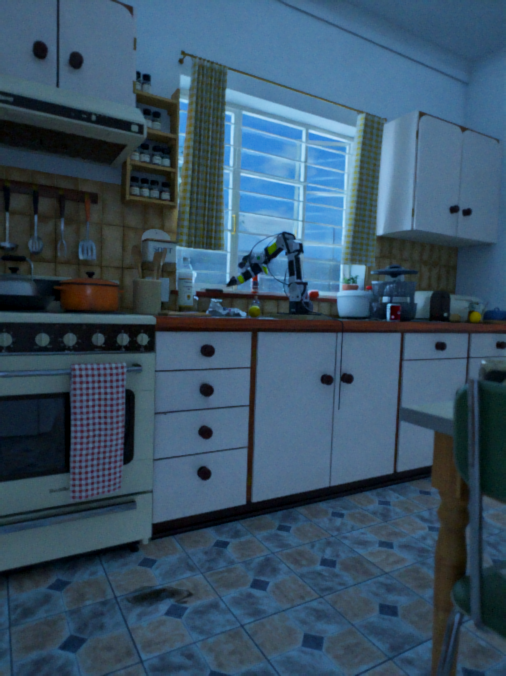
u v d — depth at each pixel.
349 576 1.615
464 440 0.758
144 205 2.222
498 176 3.116
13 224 1.954
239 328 1.915
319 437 2.151
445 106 3.252
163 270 2.300
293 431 2.073
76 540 1.557
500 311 2.927
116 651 1.228
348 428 2.239
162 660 1.202
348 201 2.795
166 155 2.272
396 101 3.014
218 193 2.344
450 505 0.884
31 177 1.976
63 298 1.828
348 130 2.902
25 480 1.464
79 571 1.588
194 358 1.803
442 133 2.782
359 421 2.272
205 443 1.855
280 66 2.558
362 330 2.262
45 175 2.002
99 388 1.492
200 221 2.311
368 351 2.268
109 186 2.140
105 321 1.556
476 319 2.649
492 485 0.722
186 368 1.790
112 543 1.620
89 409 1.479
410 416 0.901
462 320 3.046
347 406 2.225
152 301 2.000
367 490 2.399
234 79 2.425
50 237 2.030
